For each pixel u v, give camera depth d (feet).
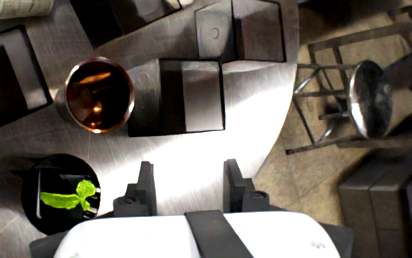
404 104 8.355
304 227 0.507
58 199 1.060
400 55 8.388
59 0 1.570
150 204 0.694
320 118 6.891
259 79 2.004
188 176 1.799
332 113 6.649
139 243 0.489
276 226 0.512
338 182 7.128
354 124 5.134
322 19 7.125
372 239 6.752
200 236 0.481
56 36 1.561
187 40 1.825
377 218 6.530
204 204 1.830
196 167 1.819
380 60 7.959
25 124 1.497
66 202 1.082
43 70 1.534
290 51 2.113
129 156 1.679
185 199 1.787
